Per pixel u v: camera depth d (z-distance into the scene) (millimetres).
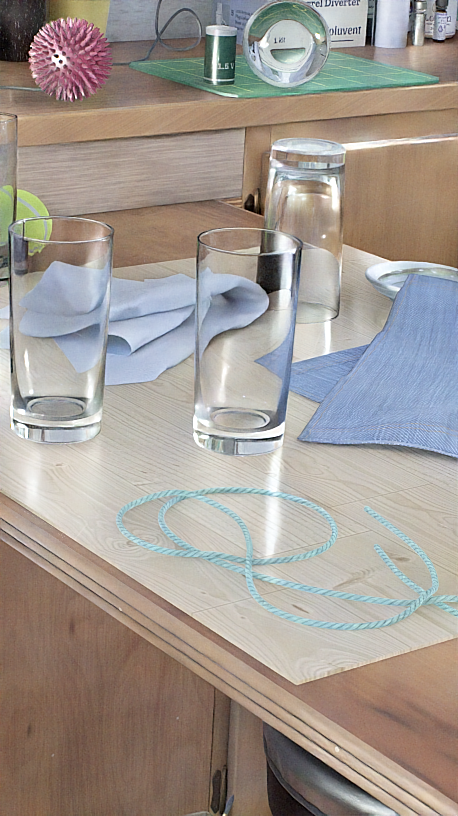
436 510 1268
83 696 2179
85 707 2186
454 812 919
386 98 2155
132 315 1603
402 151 2194
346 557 1188
